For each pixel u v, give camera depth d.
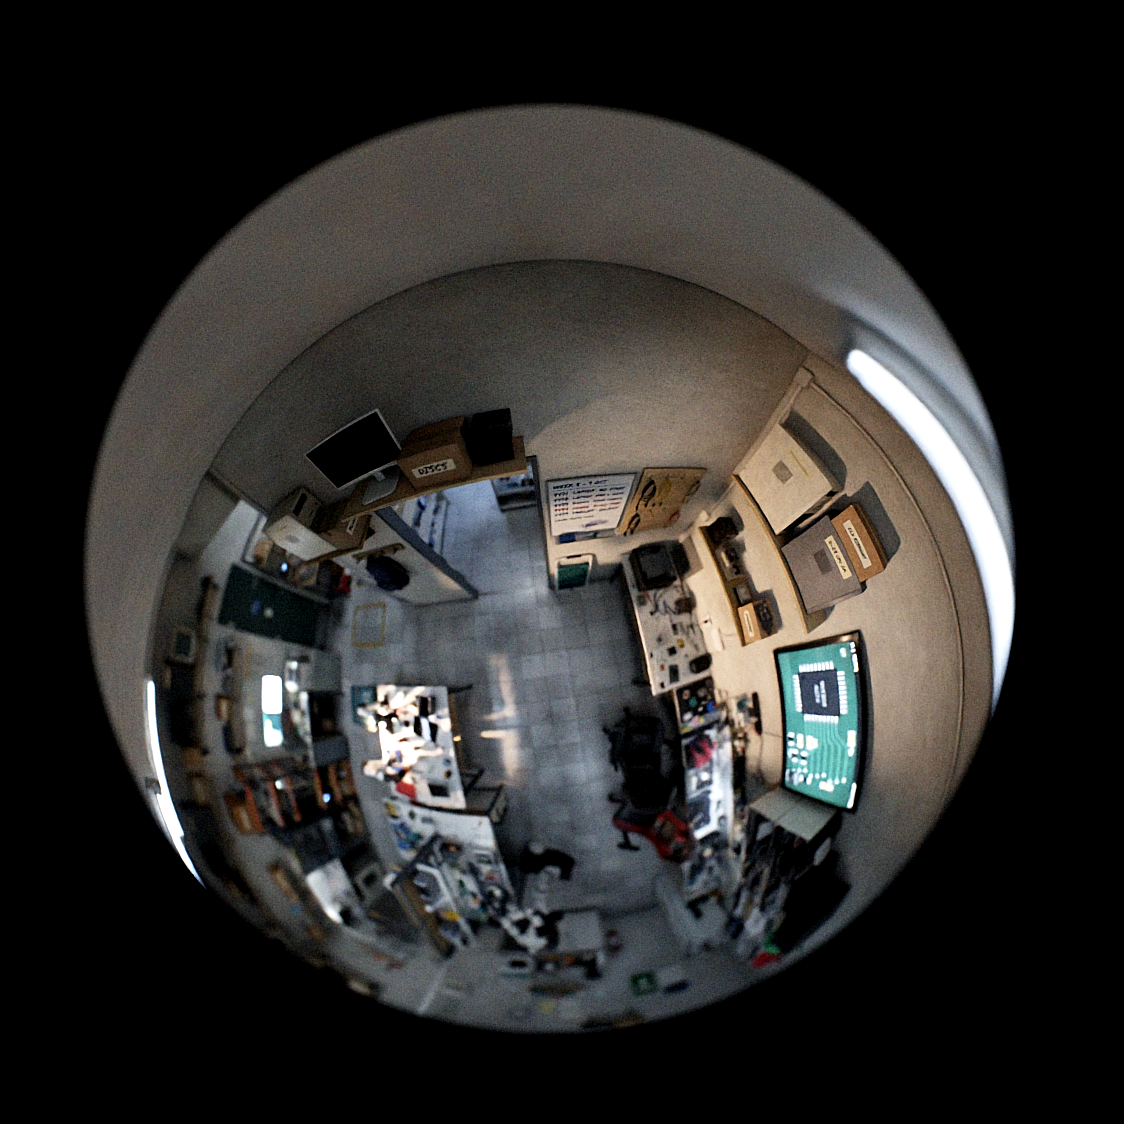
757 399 0.648
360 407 0.551
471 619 2.818
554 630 2.719
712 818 0.992
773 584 1.001
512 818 1.688
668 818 1.199
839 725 0.338
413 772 1.371
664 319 0.416
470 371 0.580
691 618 1.947
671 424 0.878
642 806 1.038
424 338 0.419
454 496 3.745
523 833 1.577
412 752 1.465
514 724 2.257
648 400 0.761
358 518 1.017
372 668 2.531
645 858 1.225
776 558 0.960
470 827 1.150
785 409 0.594
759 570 1.120
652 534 1.967
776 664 0.912
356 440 0.581
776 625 0.975
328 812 1.095
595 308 0.409
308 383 0.348
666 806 1.000
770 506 0.803
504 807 1.719
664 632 1.916
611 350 0.557
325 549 0.977
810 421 0.484
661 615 1.986
